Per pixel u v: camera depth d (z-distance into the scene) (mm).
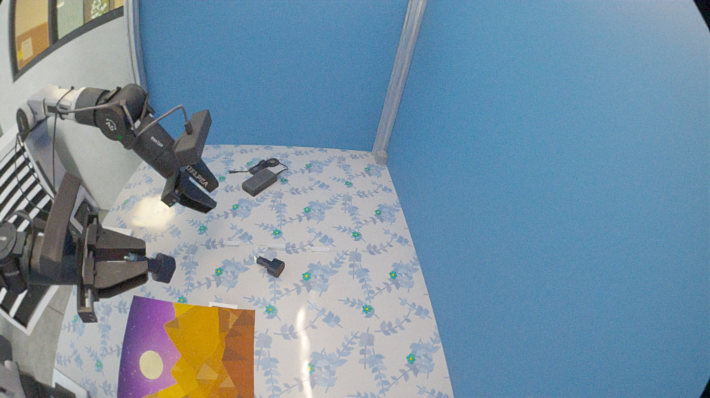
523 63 245
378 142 834
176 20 457
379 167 842
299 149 847
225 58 590
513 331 258
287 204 650
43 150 182
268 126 785
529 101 249
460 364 357
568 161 197
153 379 270
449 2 394
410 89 647
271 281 486
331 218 640
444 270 464
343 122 808
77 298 120
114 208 514
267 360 367
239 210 607
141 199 562
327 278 514
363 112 787
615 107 121
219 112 716
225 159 749
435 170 521
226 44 559
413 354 414
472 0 318
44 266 79
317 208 658
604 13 89
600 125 146
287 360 375
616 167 132
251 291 460
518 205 282
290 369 364
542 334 207
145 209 542
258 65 628
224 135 782
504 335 273
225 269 482
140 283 207
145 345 311
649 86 70
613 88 118
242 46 574
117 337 294
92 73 619
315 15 541
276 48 599
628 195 118
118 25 524
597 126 150
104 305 326
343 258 558
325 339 417
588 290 157
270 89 691
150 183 614
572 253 188
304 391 339
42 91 123
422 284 536
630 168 114
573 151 188
